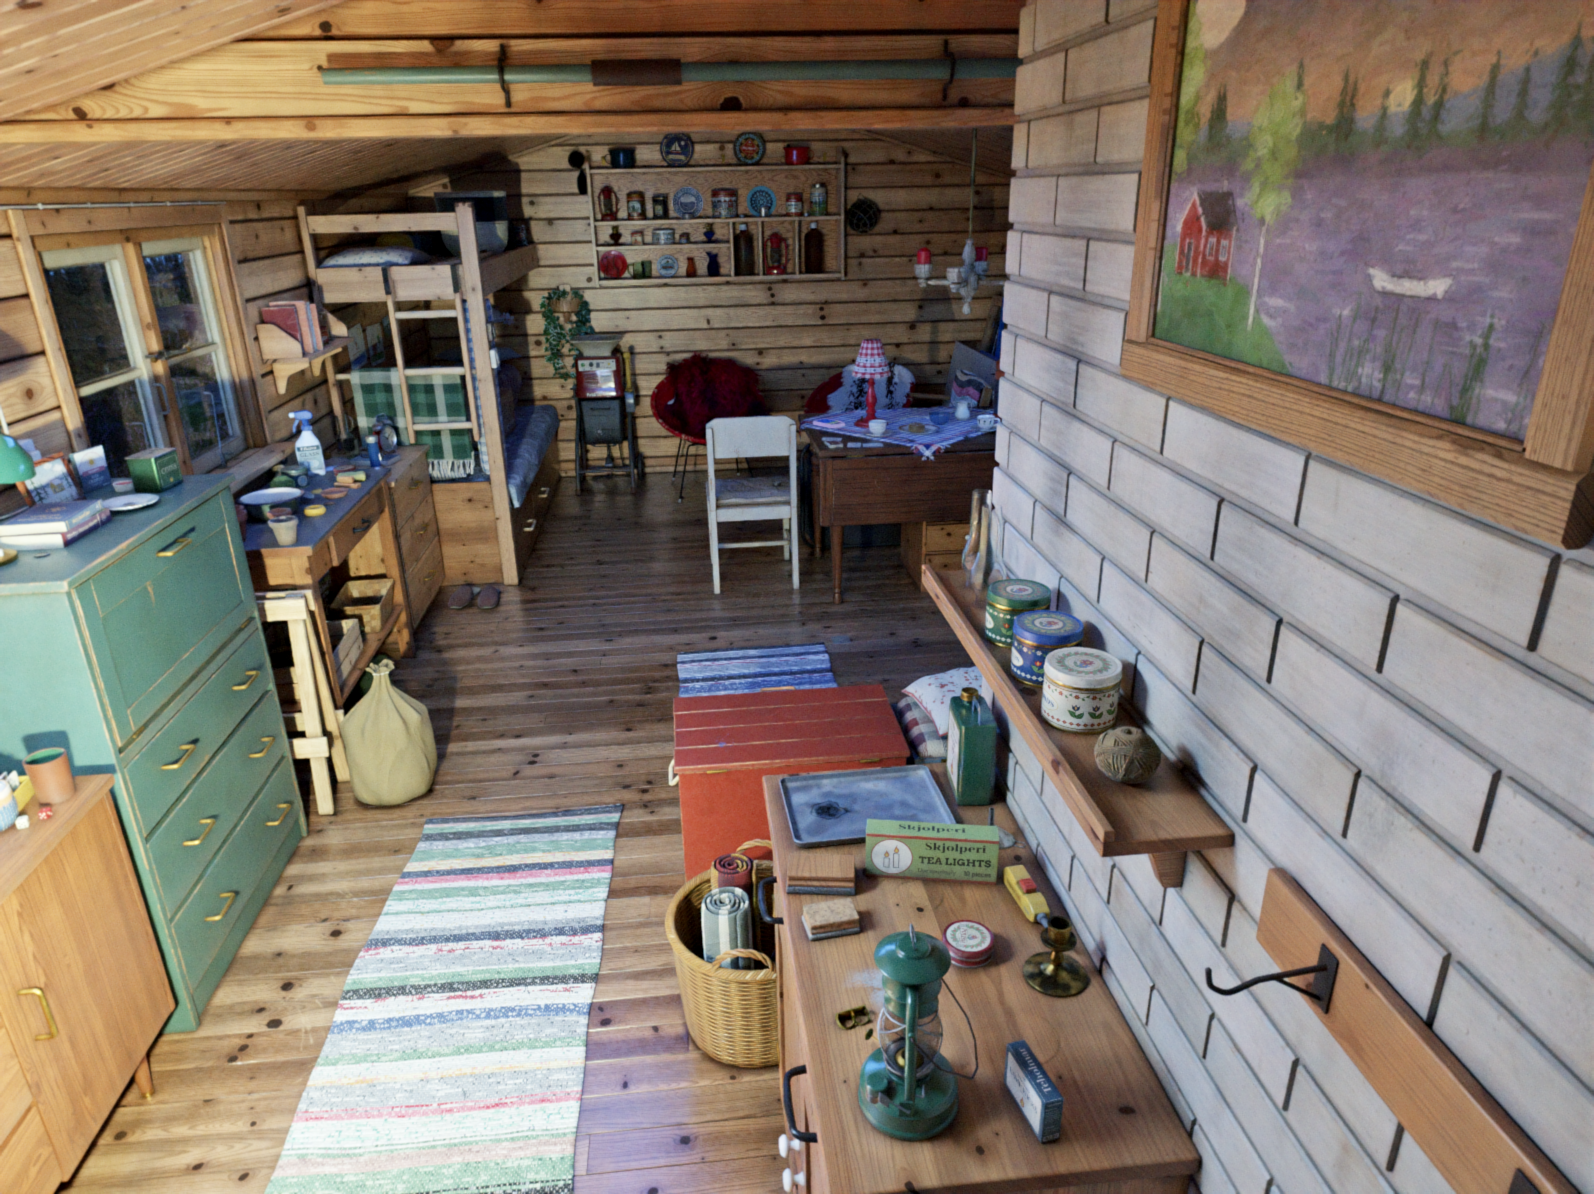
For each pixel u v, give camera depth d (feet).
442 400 15.514
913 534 16.277
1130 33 3.717
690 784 8.763
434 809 10.593
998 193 21.718
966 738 5.589
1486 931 2.254
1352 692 2.672
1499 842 2.201
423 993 8.119
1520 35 1.995
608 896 9.218
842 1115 3.851
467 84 6.535
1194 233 3.285
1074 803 3.485
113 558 6.976
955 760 5.757
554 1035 7.684
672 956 8.478
